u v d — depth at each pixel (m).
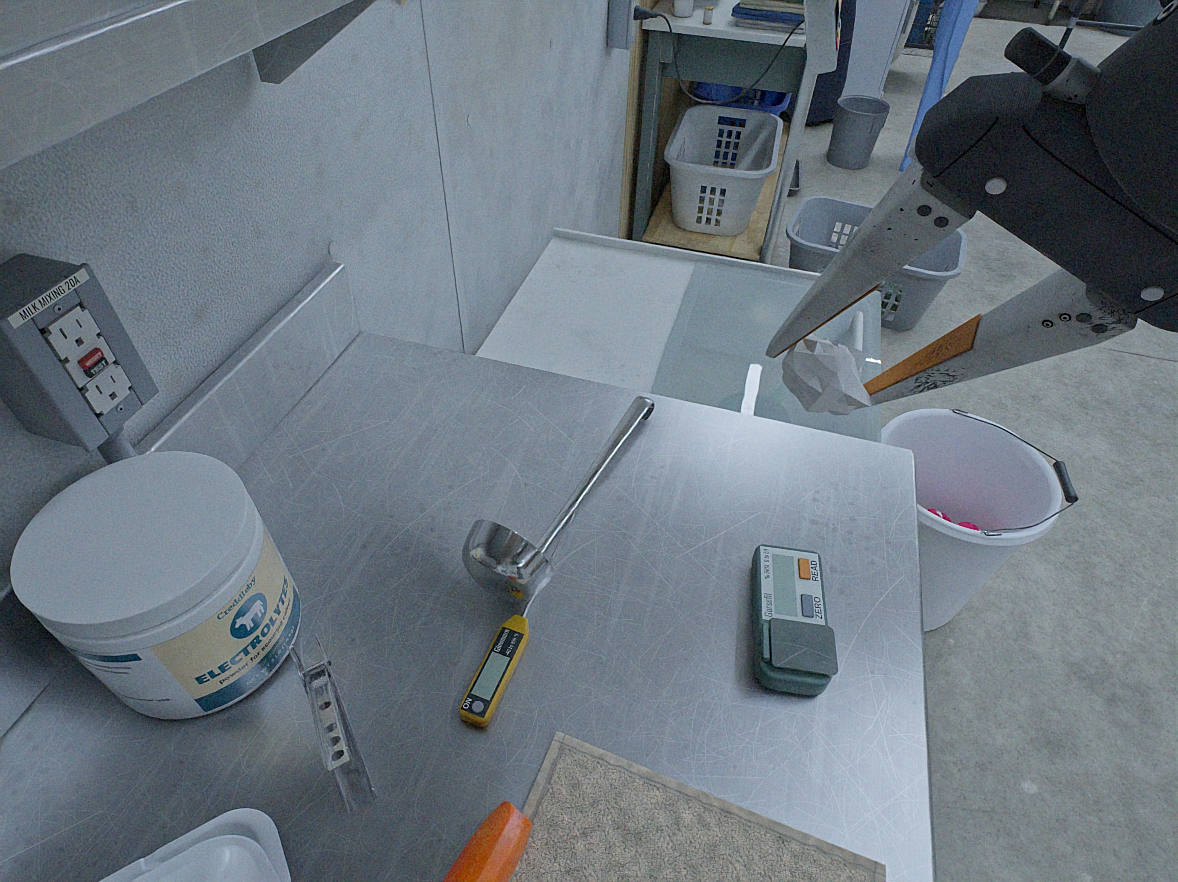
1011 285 2.662
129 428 0.600
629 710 0.551
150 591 0.446
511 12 1.159
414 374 0.832
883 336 2.411
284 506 0.686
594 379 1.051
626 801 0.500
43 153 0.478
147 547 0.470
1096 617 1.648
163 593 0.445
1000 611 1.653
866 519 0.693
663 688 0.565
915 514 0.700
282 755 0.520
